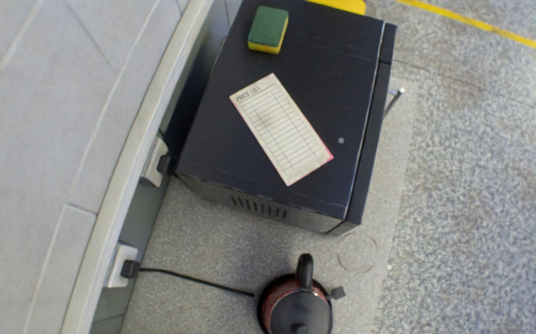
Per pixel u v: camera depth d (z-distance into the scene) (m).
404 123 0.973
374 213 0.905
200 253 0.881
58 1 0.367
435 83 2.024
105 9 0.462
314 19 0.751
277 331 0.626
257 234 0.894
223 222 0.902
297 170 0.654
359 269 0.867
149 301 0.848
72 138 0.478
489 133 1.936
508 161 1.888
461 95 2.003
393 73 2.041
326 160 0.659
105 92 0.531
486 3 2.210
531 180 1.855
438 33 2.127
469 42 2.112
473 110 1.976
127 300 0.839
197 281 0.853
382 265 0.869
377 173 0.934
